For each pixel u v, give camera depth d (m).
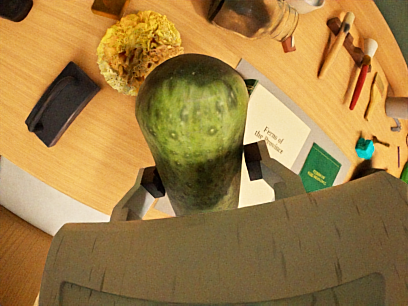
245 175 0.291
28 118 0.225
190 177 0.092
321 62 0.351
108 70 0.193
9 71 0.220
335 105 0.381
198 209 0.112
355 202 0.057
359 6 0.297
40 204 1.079
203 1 0.276
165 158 0.088
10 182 0.994
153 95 0.073
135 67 0.185
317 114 0.371
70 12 0.230
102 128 0.280
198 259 0.067
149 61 0.183
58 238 0.098
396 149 0.513
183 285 0.061
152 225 0.086
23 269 0.718
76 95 0.239
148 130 0.079
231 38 0.299
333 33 0.346
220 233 0.071
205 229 0.075
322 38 0.342
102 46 0.189
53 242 0.097
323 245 0.053
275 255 0.058
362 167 0.453
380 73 0.416
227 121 0.074
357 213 0.054
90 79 0.244
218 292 0.055
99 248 0.085
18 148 0.248
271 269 0.055
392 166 0.523
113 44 0.179
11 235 0.849
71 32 0.238
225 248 0.066
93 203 0.297
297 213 0.065
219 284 0.057
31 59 0.229
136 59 0.180
